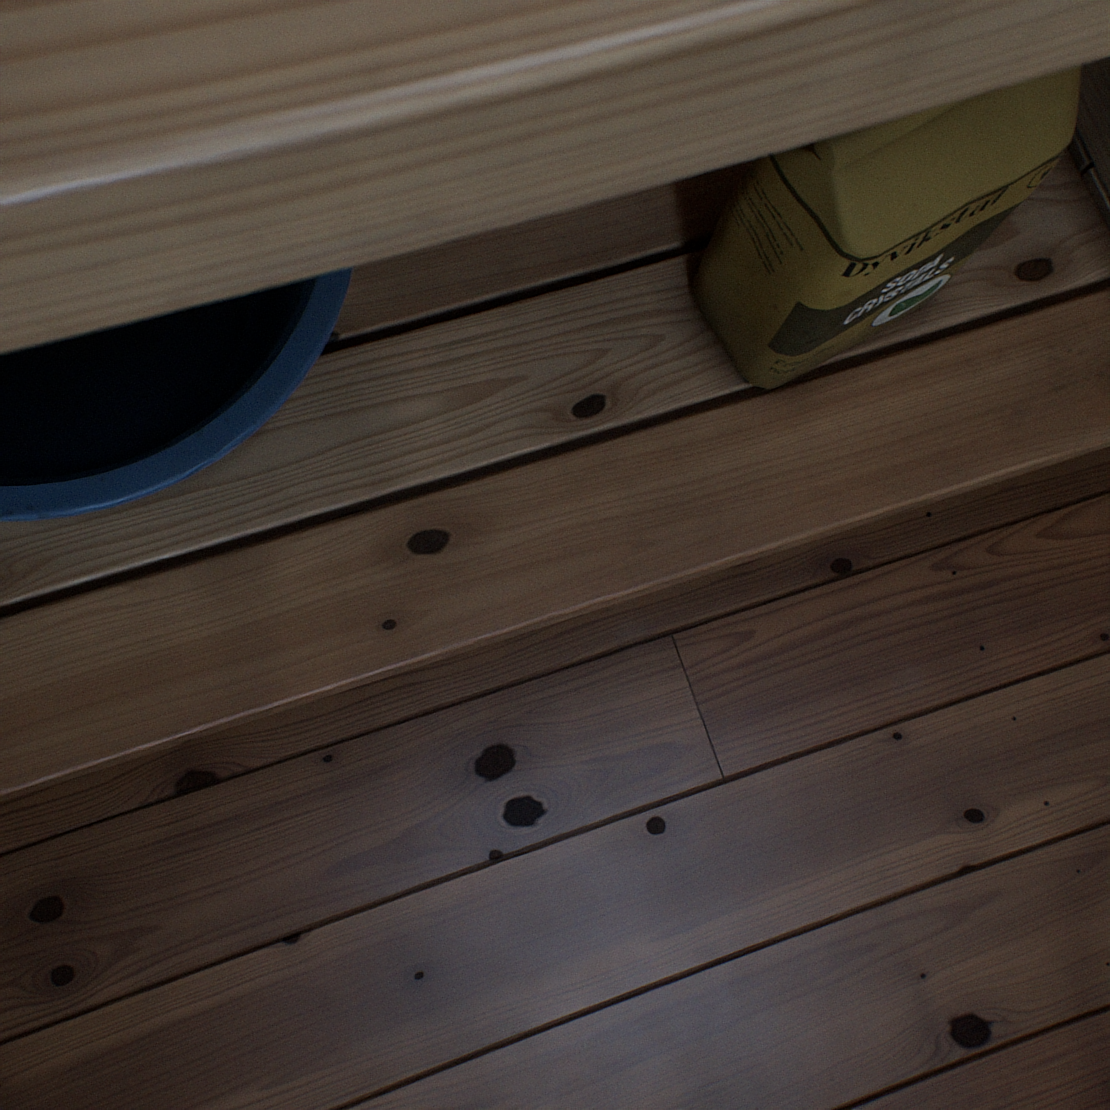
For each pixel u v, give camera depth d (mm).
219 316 611
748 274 579
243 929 782
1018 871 839
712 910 813
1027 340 657
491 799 814
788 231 531
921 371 647
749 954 810
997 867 838
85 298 127
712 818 826
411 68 115
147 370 602
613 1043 790
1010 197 542
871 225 499
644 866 815
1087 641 879
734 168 661
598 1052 788
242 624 584
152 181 113
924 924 825
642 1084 786
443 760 816
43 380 596
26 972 766
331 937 786
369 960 786
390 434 611
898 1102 800
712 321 631
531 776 820
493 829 810
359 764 811
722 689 845
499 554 604
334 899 791
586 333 633
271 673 581
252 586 589
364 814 804
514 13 118
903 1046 807
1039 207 674
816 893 822
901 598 872
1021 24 139
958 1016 815
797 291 547
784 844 827
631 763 828
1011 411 647
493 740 822
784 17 122
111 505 506
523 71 117
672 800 827
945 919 827
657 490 619
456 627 594
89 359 600
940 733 854
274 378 523
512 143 126
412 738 817
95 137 111
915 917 826
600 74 120
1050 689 868
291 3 115
